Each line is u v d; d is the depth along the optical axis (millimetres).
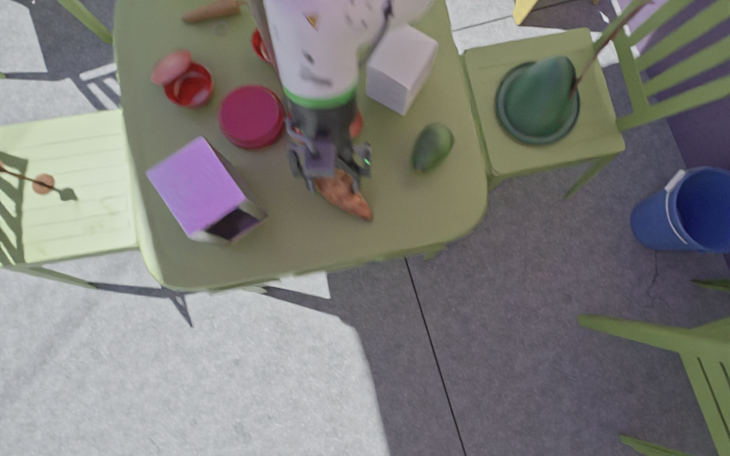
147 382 1367
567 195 1447
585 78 1095
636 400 1399
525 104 1012
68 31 1550
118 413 1350
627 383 1407
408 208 754
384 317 1419
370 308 1423
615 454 1371
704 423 1394
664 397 1403
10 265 986
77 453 1329
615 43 1044
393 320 1419
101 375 1367
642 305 1449
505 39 1592
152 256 729
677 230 1251
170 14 800
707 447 1382
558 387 1399
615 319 1237
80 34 1549
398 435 1362
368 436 1360
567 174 1515
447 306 1431
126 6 801
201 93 772
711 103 1363
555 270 1460
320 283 1431
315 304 1420
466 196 762
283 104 779
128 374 1369
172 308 1406
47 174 1014
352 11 442
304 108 519
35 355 1371
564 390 1398
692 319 1446
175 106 772
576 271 1461
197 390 1367
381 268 1445
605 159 1111
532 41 1109
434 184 762
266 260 734
